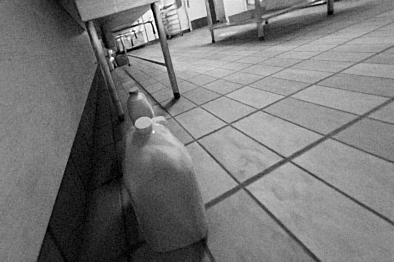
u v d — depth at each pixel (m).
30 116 0.283
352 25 1.023
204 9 5.027
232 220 0.267
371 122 0.359
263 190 0.295
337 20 1.239
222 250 0.237
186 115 0.608
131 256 0.262
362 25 0.969
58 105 0.424
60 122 0.400
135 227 0.300
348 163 0.296
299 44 0.980
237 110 0.544
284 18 2.079
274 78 0.676
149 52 2.973
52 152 0.316
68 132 0.430
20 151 0.230
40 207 0.232
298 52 0.866
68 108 0.494
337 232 0.221
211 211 0.288
